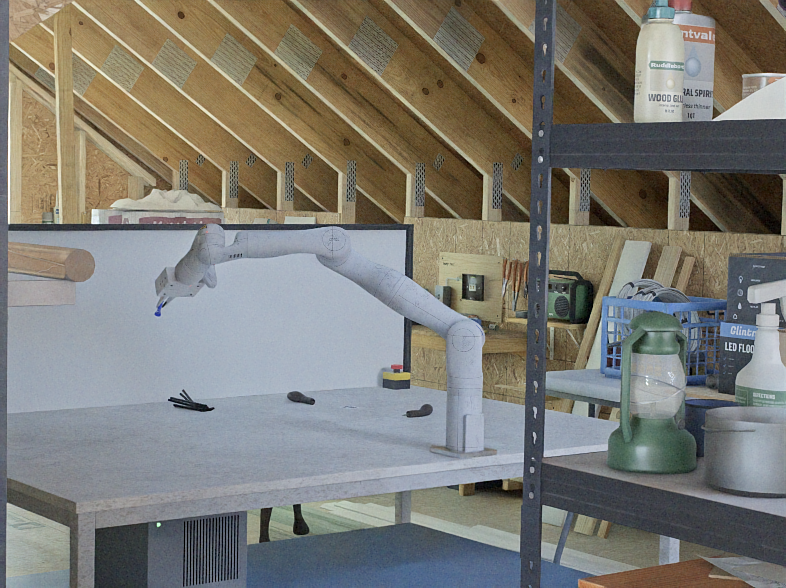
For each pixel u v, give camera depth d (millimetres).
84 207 10208
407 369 5704
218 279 5245
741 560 2634
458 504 7252
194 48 8287
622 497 2311
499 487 7677
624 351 2362
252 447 4322
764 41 6075
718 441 2236
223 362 5277
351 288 5562
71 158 9123
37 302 1224
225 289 5263
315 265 5467
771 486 2195
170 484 3780
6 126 1181
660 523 2252
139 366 5094
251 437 4488
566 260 7431
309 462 4112
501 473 4296
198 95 9001
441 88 7677
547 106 2413
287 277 5403
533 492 2462
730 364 5248
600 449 4495
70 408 4962
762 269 5176
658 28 2324
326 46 8014
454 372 4245
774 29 5969
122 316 5048
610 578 2514
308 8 7218
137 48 8766
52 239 4891
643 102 2331
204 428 4631
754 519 2118
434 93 7655
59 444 4306
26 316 4857
